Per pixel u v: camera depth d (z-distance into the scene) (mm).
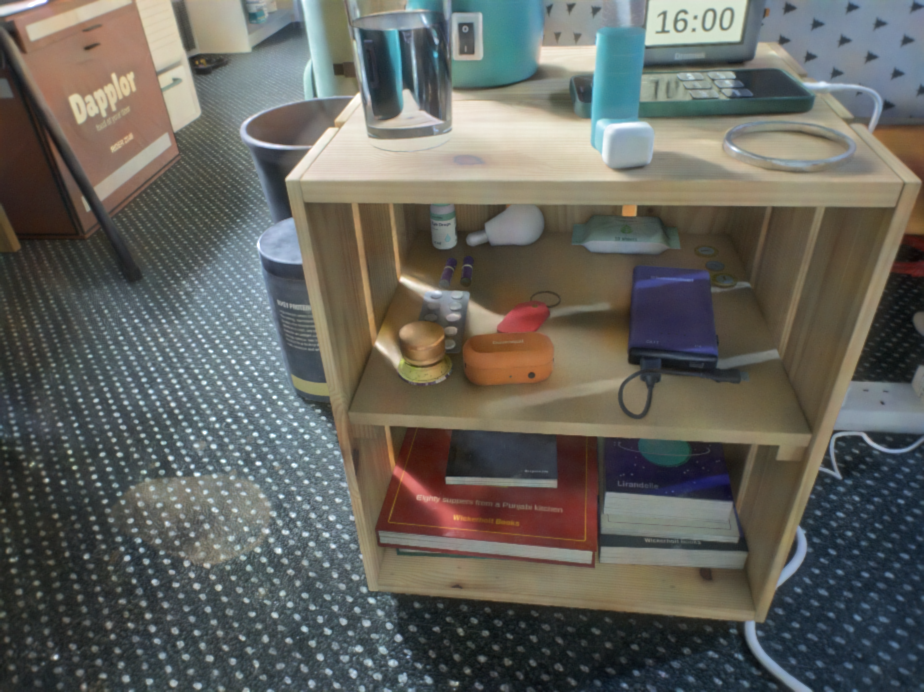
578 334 586
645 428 491
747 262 655
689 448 662
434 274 681
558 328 594
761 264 611
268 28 2743
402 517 628
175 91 1793
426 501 642
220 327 1057
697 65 569
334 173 413
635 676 585
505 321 596
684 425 489
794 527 525
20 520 760
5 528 752
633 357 541
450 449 682
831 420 462
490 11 505
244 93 2123
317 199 413
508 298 638
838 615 622
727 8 536
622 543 625
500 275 673
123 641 635
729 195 381
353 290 527
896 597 633
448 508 634
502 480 649
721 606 596
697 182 379
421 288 660
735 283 635
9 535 743
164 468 815
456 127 470
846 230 436
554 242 723
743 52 556
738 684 576
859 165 385
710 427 486
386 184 402
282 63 2414
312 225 433
